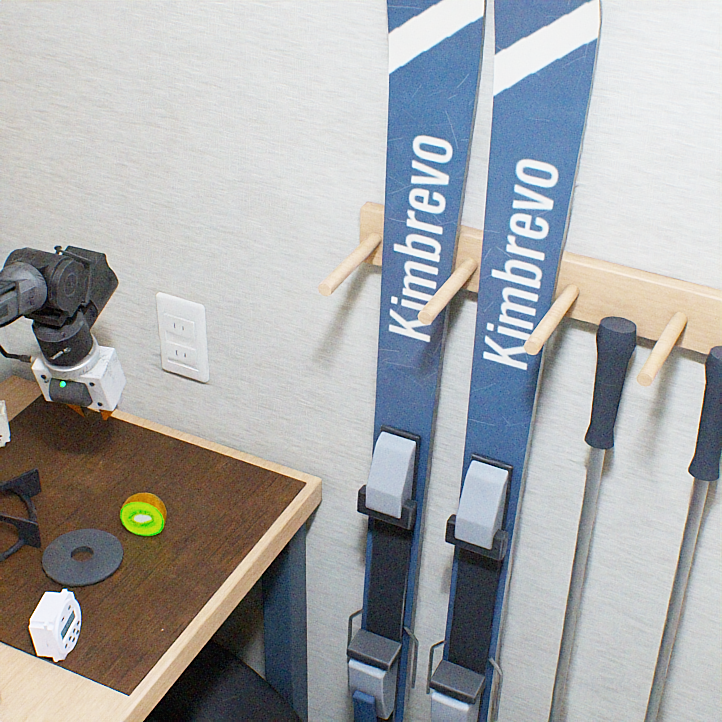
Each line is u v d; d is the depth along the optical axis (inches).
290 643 74.98
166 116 62.89
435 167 56.52
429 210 57.54
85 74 63.79
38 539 65.04
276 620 74.48
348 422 67.81
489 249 57.05
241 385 69.90
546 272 56.31
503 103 53.88
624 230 55.11
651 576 64.03
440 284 58.89
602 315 56.76
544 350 58.32
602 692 69.56
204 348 69.43
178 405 72.90
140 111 63.44
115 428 73.01
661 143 52.41
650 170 53.21
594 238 55.94
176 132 63.12
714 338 54.90
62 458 70.91
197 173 63.83
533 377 58.82
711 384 54.58
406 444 62.89
